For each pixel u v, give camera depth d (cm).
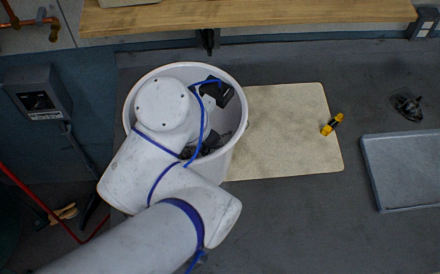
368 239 97.7
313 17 79.2
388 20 81.2
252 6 80.4
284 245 97.1
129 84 122.2
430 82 124.1
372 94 121.1
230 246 96.9
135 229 48.0
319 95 120.2
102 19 78.4
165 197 63.4
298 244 97.2
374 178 103.2
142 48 120.1
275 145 111.2
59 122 145.3
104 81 132.4
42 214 190.5
